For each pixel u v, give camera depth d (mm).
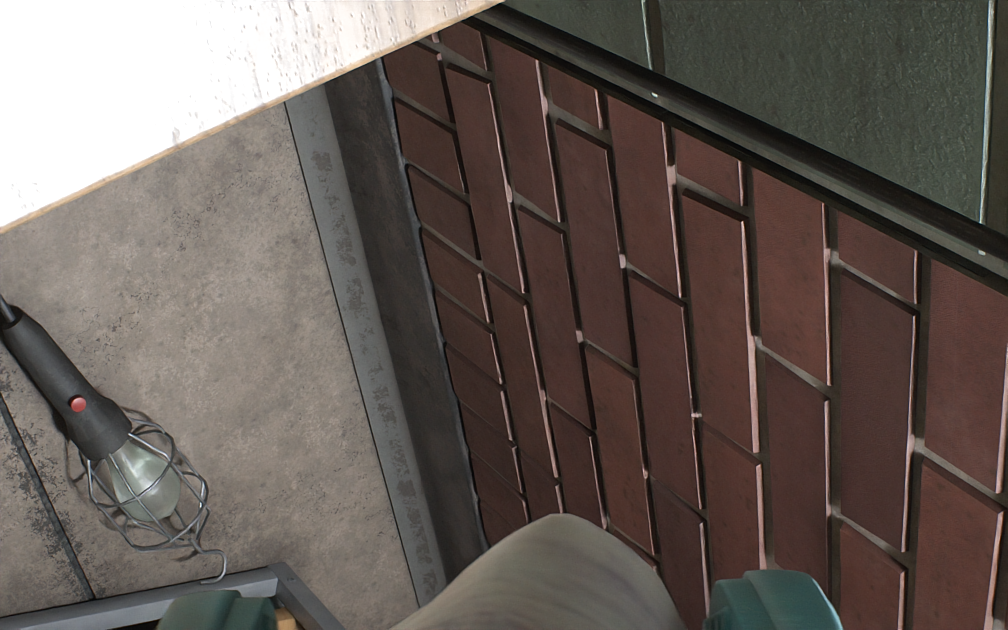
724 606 154
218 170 1299
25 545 1346
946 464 835
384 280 1419
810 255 847
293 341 1433
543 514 1379
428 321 1375
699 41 668
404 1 423
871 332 831
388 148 1265
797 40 611
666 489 1148
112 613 1410
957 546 854
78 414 1258
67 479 1343
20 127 369
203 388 1393
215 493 1457
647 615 153
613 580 154
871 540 938
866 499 914
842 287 835
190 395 1387
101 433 1267
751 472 1018
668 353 1038
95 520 1382
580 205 1045
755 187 858
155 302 1319
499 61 1044
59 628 1379
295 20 404
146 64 383
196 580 1491
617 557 157
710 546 1133
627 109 933
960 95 547
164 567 1458
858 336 843
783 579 155
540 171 1070
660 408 1085
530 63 1011
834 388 895
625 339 1085
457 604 153
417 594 1696
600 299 1086
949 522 850
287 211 1363
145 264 1296
